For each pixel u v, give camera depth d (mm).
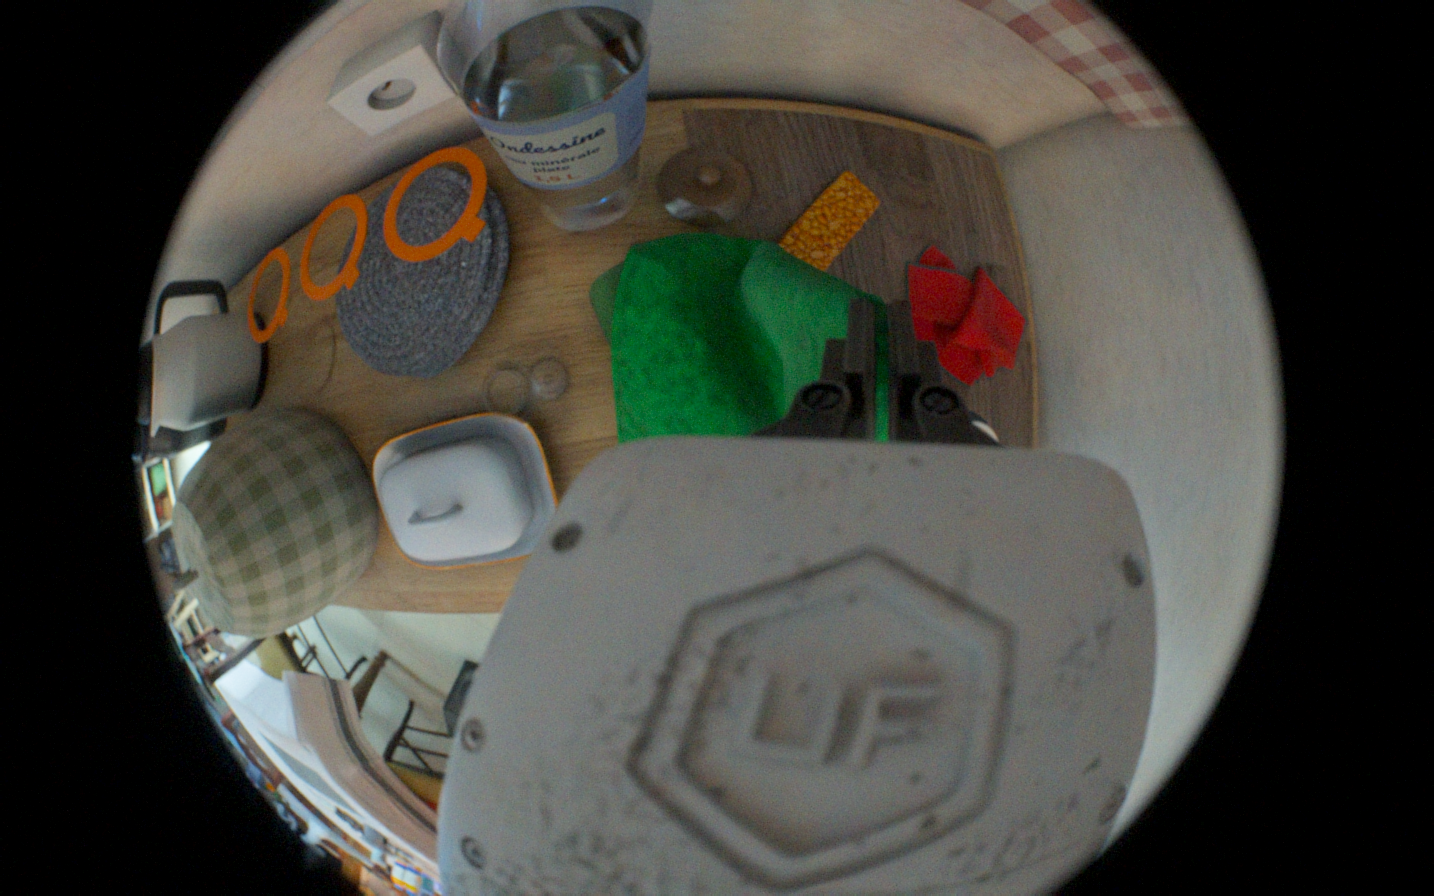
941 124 355
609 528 60
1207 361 147
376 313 269
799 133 324
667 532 57
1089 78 85
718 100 309
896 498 52
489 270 289
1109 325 302
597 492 66
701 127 312
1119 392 304
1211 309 123
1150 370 246
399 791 680
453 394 323
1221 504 128
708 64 268
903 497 51
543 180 196
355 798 424
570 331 331
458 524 284
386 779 658
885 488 53
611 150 186
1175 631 164
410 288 272
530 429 318
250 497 157
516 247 310
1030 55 144
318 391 293
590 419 345
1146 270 215
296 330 274
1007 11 70
